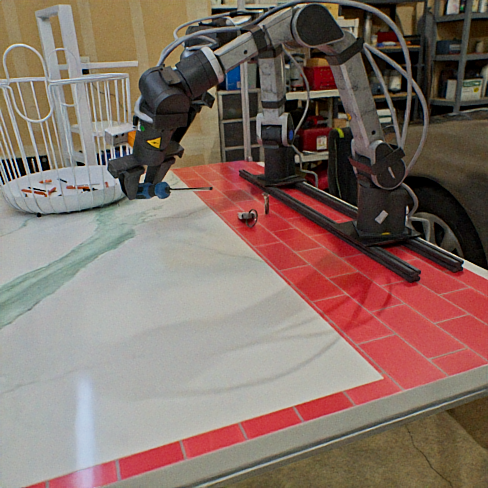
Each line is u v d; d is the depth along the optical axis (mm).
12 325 684
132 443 461
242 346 608
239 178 1460
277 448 478
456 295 709
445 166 1643
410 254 858
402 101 4093
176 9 2960
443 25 4116
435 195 1745
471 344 590
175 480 445
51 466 439
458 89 3908
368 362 566
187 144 3289
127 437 469
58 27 2784
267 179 1316
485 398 1594
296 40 717
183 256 896
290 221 1059
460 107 4335
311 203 1180
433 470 1331
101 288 784
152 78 707
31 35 2753
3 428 489
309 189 1231
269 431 469
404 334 618
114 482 421
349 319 659
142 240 987
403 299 705
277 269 824
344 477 1323
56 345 630
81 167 1450
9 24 2698
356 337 616
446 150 1659
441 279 760
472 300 692
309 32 704
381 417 519
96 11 2819
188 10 2985
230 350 601
